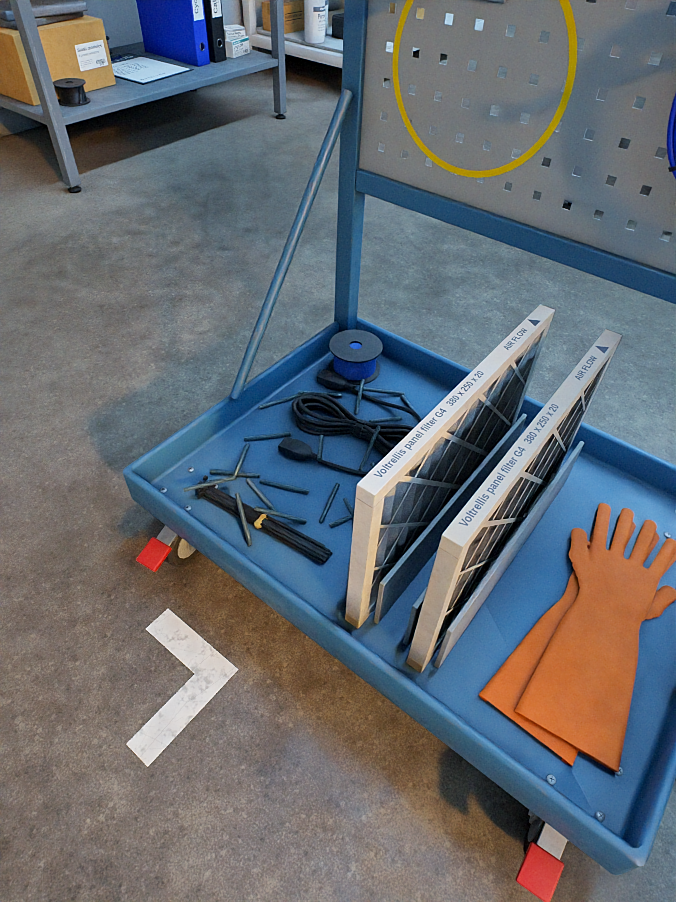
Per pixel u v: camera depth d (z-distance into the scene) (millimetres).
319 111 2342
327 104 2407
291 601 651
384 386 982
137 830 642
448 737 588
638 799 561
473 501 498
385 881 618
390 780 685
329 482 832
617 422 1126
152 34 2060
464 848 641
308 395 924
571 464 777
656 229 635
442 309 1378
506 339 663
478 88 668
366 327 1027
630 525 784
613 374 1229
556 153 655
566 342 1303
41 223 1610
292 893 608
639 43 554
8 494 957
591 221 672
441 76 686
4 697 735
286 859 629
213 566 876
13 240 1539
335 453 871
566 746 592
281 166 1941
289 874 620
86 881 610
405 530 654
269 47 2552
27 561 872
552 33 593
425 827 653
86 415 1092
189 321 1311
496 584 726
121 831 641
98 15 2112
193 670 766
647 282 664
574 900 612
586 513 808
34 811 651
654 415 1143
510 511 634
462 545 466
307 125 2225
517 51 622
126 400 1124
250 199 1759
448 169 745
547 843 578
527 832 645
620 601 702
